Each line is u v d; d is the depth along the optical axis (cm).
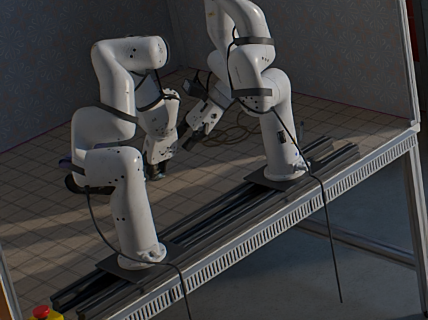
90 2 399.9
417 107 362.3
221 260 303.3
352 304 404.1
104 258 308.9
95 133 285.0
